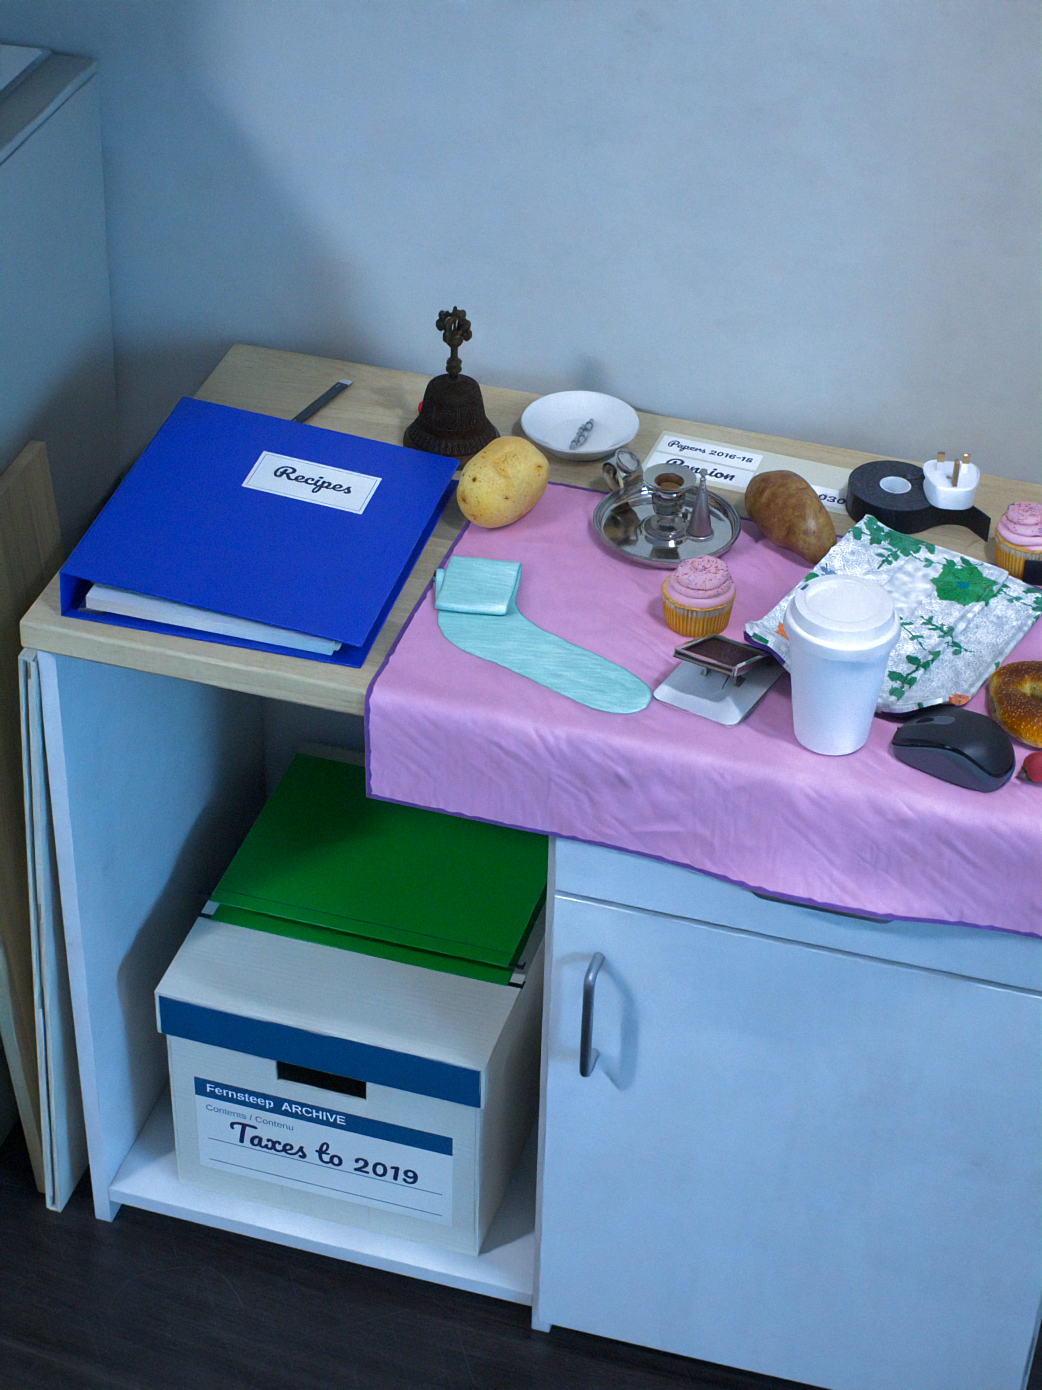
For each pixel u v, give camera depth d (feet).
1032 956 7.449
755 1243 8.365
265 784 10.042
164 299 9.103
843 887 7.385
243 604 7.691
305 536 7.970
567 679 7.618
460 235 8.655
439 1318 9.004
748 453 8.571
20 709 8.069
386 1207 8.987
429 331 8.885
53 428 8.850
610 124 8.291
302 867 9.063
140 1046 9.256
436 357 8.933
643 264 8.529
